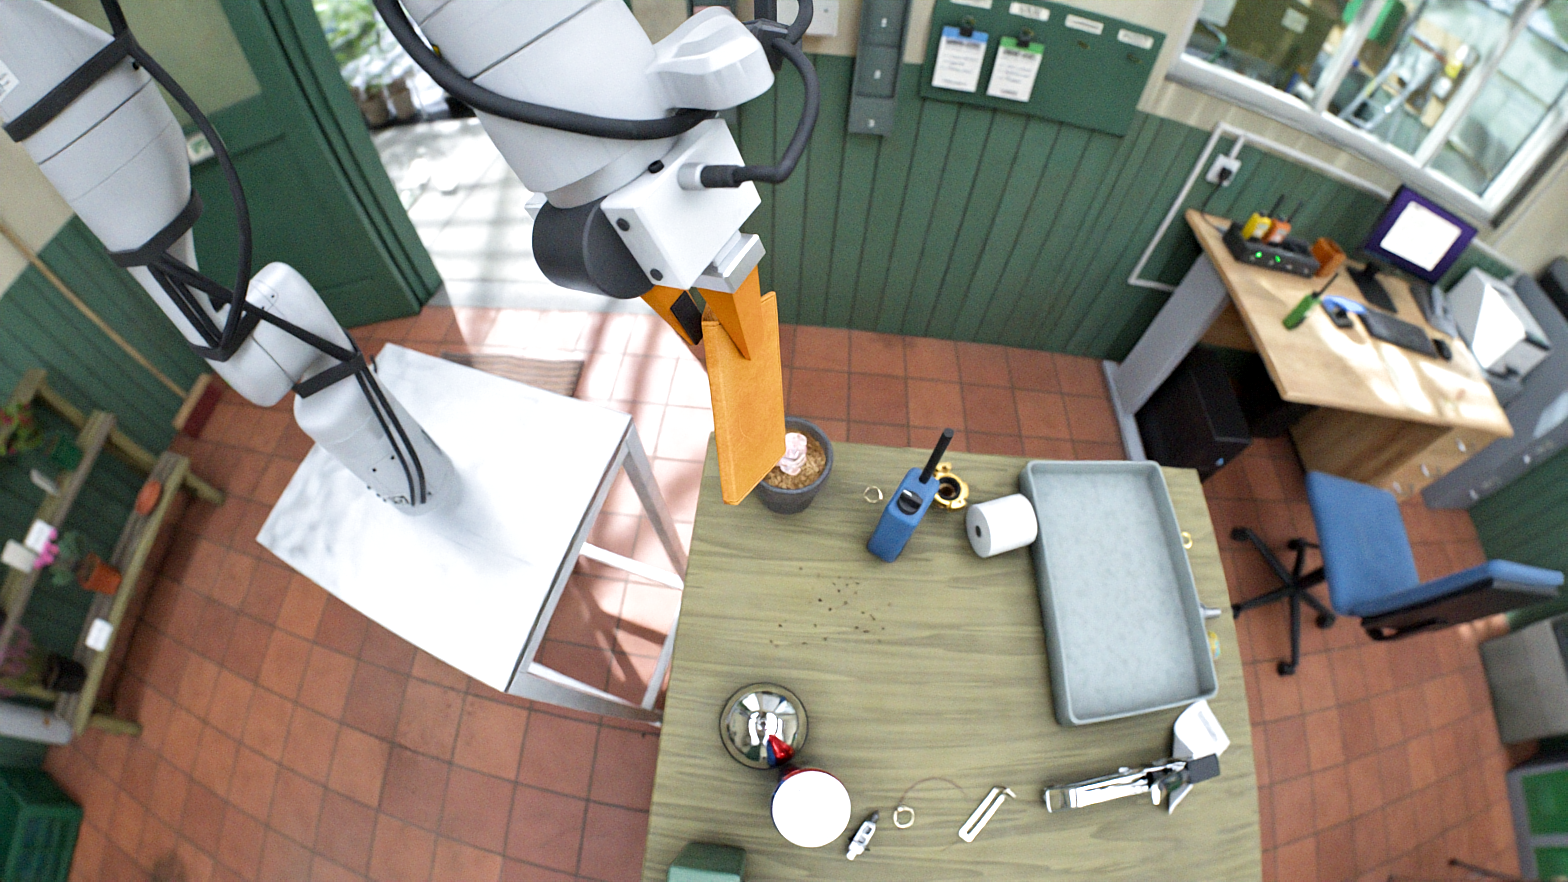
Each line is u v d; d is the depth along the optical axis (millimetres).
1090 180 1350
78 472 964
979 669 509
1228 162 1183
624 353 1902
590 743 1203
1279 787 1064
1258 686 1250
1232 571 1471
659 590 1444
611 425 642
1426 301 1196
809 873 399
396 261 1813
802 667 511
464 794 1091
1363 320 1126
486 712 1220
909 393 1839
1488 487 1375
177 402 1625
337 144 1377
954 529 597
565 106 162
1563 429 953
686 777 447
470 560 539
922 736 473
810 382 1852
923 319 1910
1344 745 1096
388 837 991
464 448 616
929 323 1924
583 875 1014
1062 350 1959
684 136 205
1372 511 1091
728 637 526
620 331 1960
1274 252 1171
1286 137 1077
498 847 1027
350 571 517
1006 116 1239
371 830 992
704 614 538
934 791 442
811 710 487
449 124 2985
